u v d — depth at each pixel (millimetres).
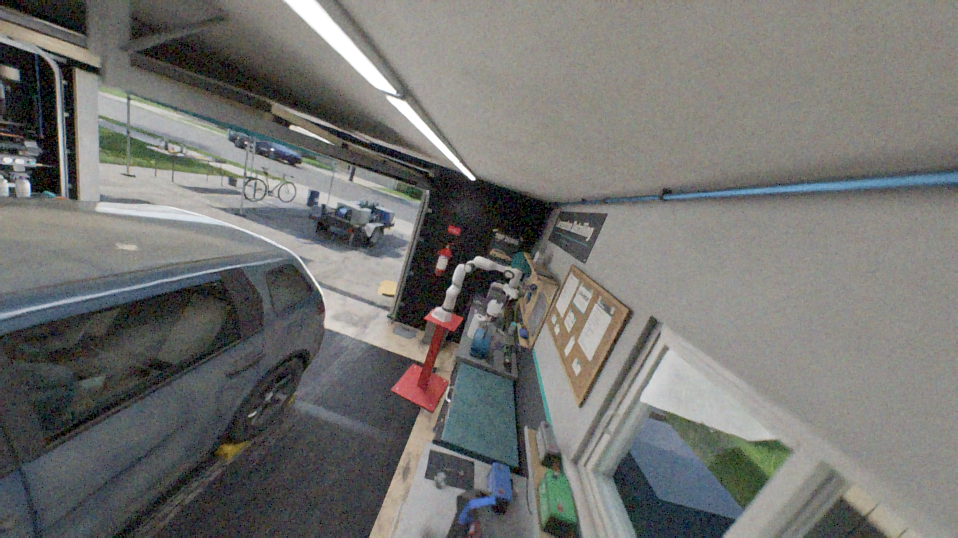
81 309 924
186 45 1356
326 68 909
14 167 3432
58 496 882
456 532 837
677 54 332
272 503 1572
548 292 2157
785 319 530
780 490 478
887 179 388
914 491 334
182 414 1229
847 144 387
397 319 3934
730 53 305
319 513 1599
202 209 5594
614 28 326
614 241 1371
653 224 1085
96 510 1022
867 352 411
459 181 3412
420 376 2796
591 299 1371
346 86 1057
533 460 1121
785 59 289
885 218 442
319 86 1228
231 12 705
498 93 629
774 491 485
